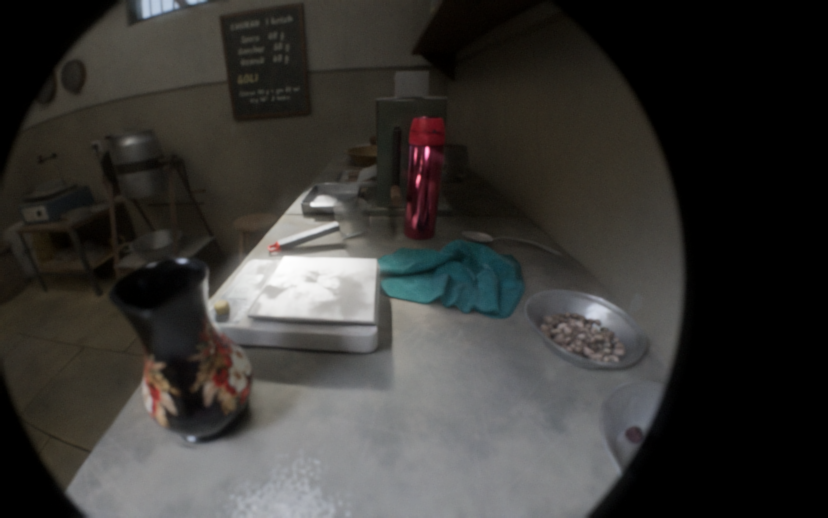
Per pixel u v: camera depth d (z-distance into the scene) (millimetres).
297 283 403
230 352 256
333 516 204
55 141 2101
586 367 299
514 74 758
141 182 1662
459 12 711
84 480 218
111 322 1818
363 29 1544
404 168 696
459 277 466
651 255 337
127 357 1542
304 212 791
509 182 830
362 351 338
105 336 1698
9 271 2058
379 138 671
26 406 1213
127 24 1634
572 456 223
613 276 417
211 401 231
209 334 235
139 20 1662
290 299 371
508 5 606
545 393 282
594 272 465
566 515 182
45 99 1876
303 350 357
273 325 346
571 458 222
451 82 1537
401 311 413
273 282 409
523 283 451
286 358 347
